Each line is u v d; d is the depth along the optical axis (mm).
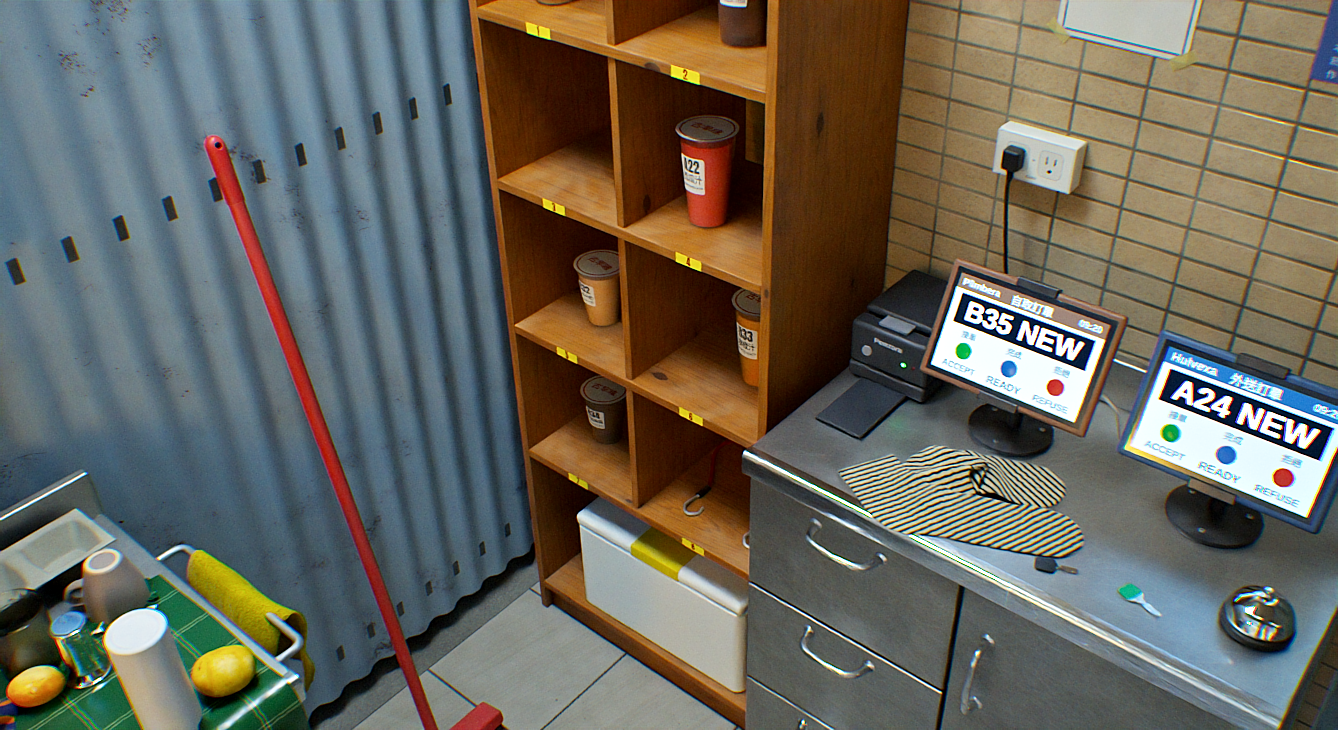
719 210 1869
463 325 2291
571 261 2280
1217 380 1498
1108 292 1752
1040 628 1522
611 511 2410
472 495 2518
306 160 1892
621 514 2402
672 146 1913
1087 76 1622
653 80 1817
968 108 1765
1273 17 1435
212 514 2002
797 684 1937
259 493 2064
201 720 1438
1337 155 1459
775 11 1500
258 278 1772
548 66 2044
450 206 2152
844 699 1870
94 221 1645
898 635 1713
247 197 1818
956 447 1738
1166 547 1560
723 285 2183
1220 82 1511
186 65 1681
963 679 1664
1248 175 1541
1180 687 1400
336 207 1956
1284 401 1454
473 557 2576
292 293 1966
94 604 1549
